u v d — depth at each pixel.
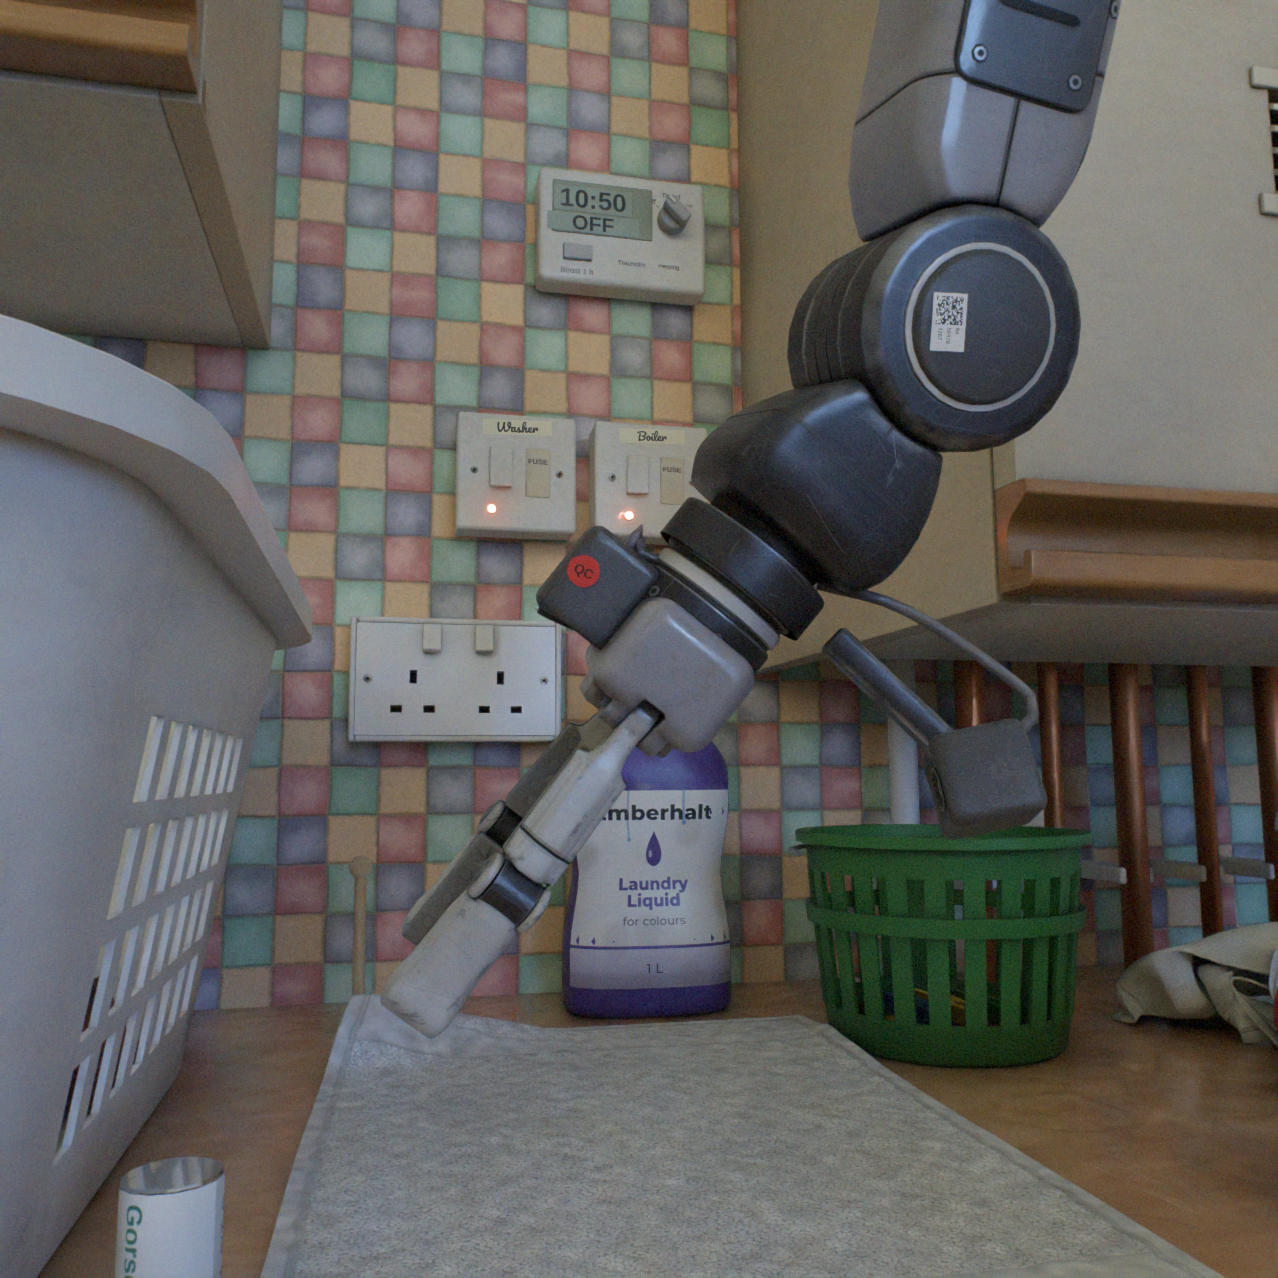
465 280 0.829
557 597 0.272
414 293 0.819
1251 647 0.678
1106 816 0.898
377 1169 0.421
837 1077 0.545
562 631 0.814
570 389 0.837
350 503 0.790
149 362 0.770
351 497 0.790
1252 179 0.532
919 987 0.707
